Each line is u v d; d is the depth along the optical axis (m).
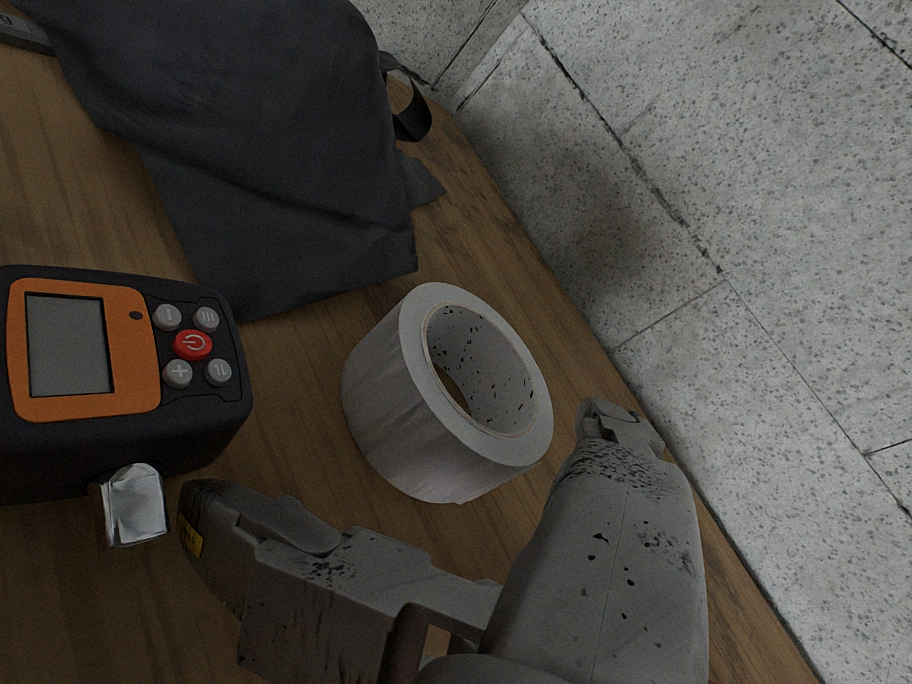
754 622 0.391
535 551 0.087
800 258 0.446
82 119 0.191
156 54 0.225
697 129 0.491
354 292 0.255
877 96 0.404
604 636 0.070
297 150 0.244
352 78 0.247
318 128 0.245
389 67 0.383
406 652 0.089
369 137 0.254
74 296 0.107
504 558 0.222
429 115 0.443
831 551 0.449
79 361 0.100
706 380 0.505
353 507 0.179
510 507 0.247
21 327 0.095
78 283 0.109
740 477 0.492
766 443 0.475
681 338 0.517
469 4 0.559
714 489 0.508
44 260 0.149
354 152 0.254
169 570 0.127
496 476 0.195
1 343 0.092
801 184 0.441
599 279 0.568
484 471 0.187
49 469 0.094
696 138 0.492
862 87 0.410
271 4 0.237
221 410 0.116
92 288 0.110
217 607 0.130
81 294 0.108
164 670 0.115
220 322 0.130
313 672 0.088
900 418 0.411
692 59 0.490
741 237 0.474
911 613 0.417
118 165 0.191
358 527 0.113
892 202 0.404
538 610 0.074
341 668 0.087
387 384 0.182
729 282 0.484
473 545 0.212
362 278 0.237
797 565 0.467
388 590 0.090
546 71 0.590
